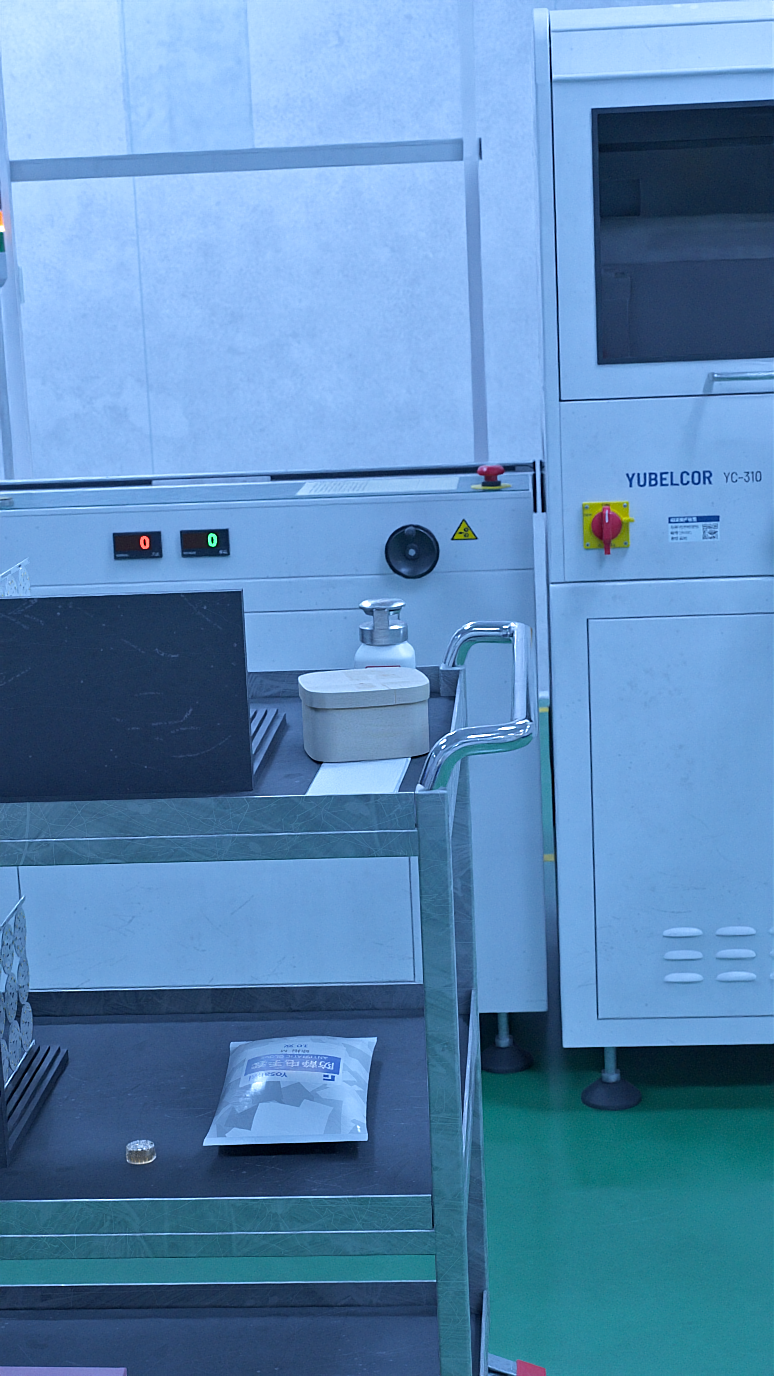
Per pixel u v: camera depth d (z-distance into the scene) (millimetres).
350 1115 1836
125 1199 1692
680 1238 2728
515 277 5768
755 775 2995
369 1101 1931
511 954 3229
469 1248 2191
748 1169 2920
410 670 1892
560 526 2941
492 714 3154
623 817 3020
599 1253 2698
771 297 3916
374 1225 1681
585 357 2892
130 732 1739
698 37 2813
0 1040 1949
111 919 3257
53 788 1753
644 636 2965
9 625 1727
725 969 3056
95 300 5851
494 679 3143
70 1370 2109
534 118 3151
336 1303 2235
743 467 2909
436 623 3132
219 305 5833
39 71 5735
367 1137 1813
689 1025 3077
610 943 3059
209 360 5865
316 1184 1764
